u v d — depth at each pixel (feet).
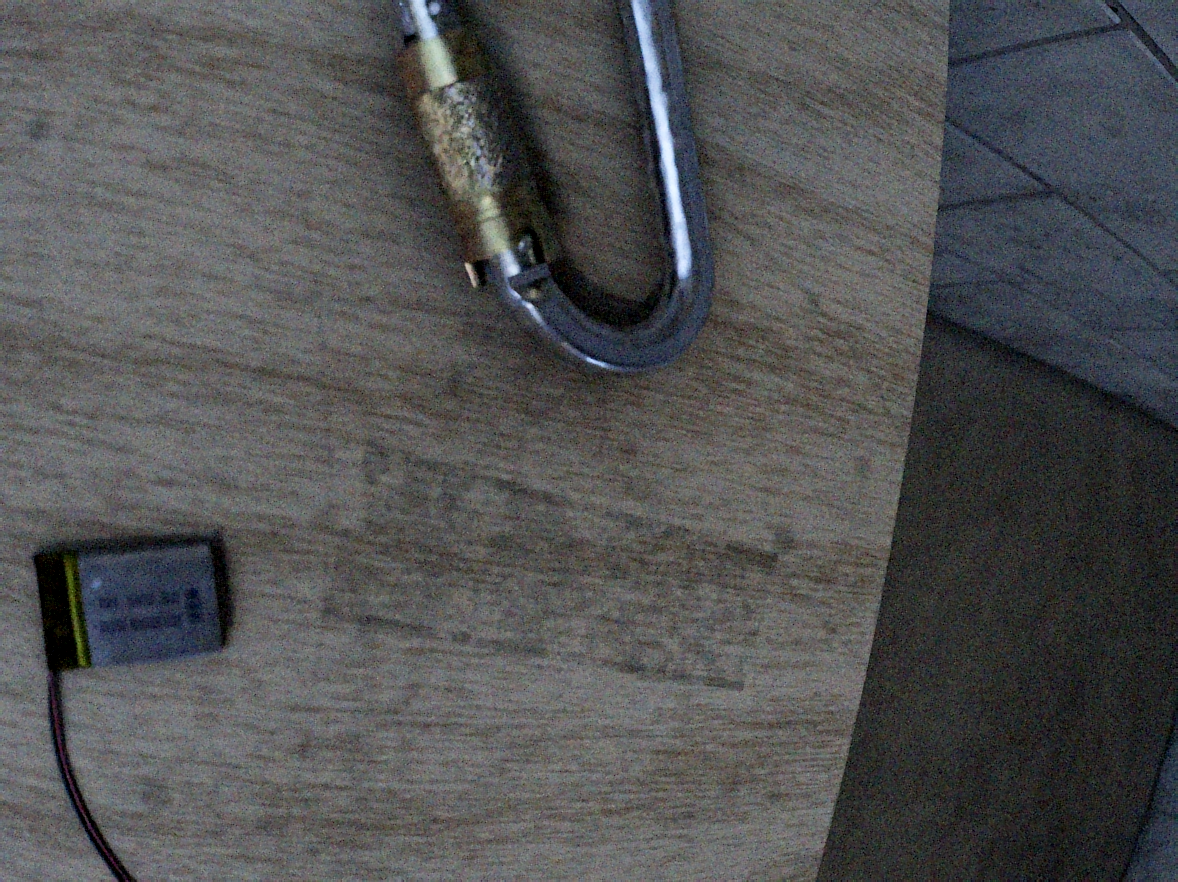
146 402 0.476
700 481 0.664
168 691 0.487
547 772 0.615
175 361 0.483
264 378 0.509
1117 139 1.923
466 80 0.498
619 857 0.649
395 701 0.559
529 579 0.601
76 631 0.445
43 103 0.427
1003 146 2.188
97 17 0.436
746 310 0.676
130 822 0.474
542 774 0.613
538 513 0.601
